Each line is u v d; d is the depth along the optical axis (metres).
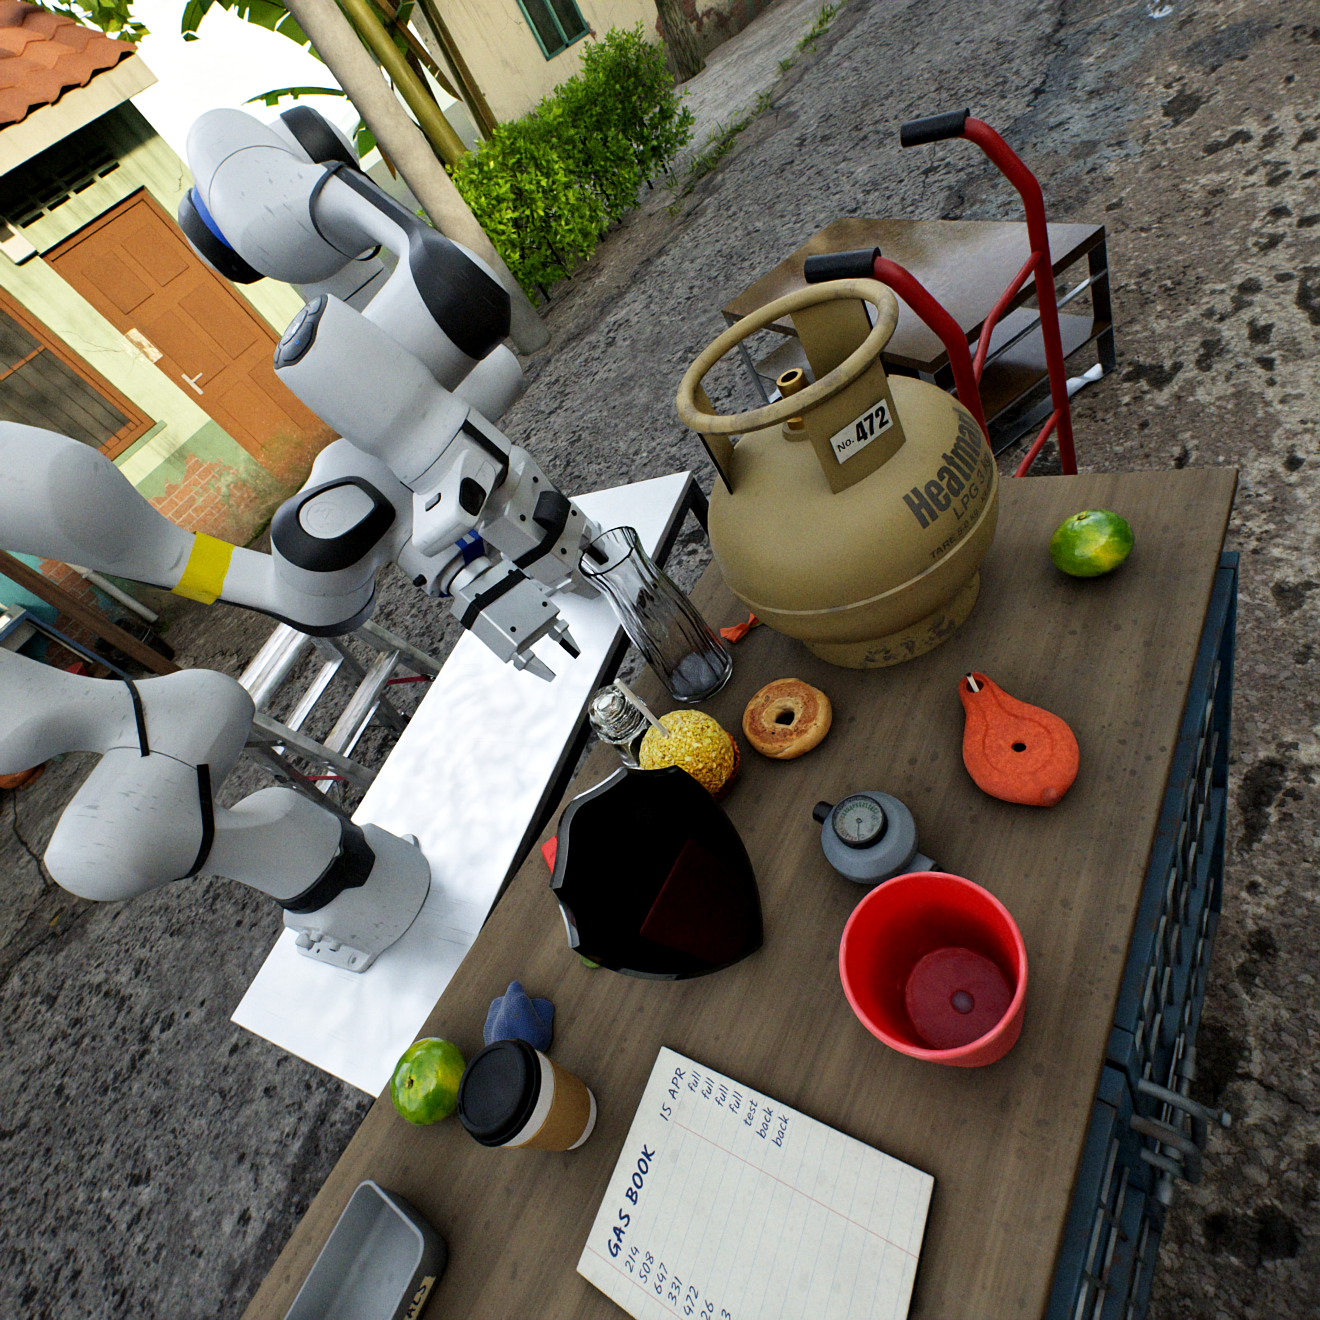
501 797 0.980
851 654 0.697
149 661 3.437
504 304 0.616
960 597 0.669
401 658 2.195
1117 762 0.535
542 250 5.499
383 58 5.654
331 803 2.329
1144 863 0.486
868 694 0.684
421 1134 0.621
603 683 1.064
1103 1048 0.436
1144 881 0.485
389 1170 0.615
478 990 0.688
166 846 0.693
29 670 0.676
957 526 0.565
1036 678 0.609
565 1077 0.531
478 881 0.901
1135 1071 0.505
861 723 0.667
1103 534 0.602
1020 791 0.528
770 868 0.619
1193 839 0.765
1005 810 0.552
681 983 0.592
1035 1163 0.417
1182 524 0.634
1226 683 0.759
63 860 0.648
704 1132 0.505
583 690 1.041
